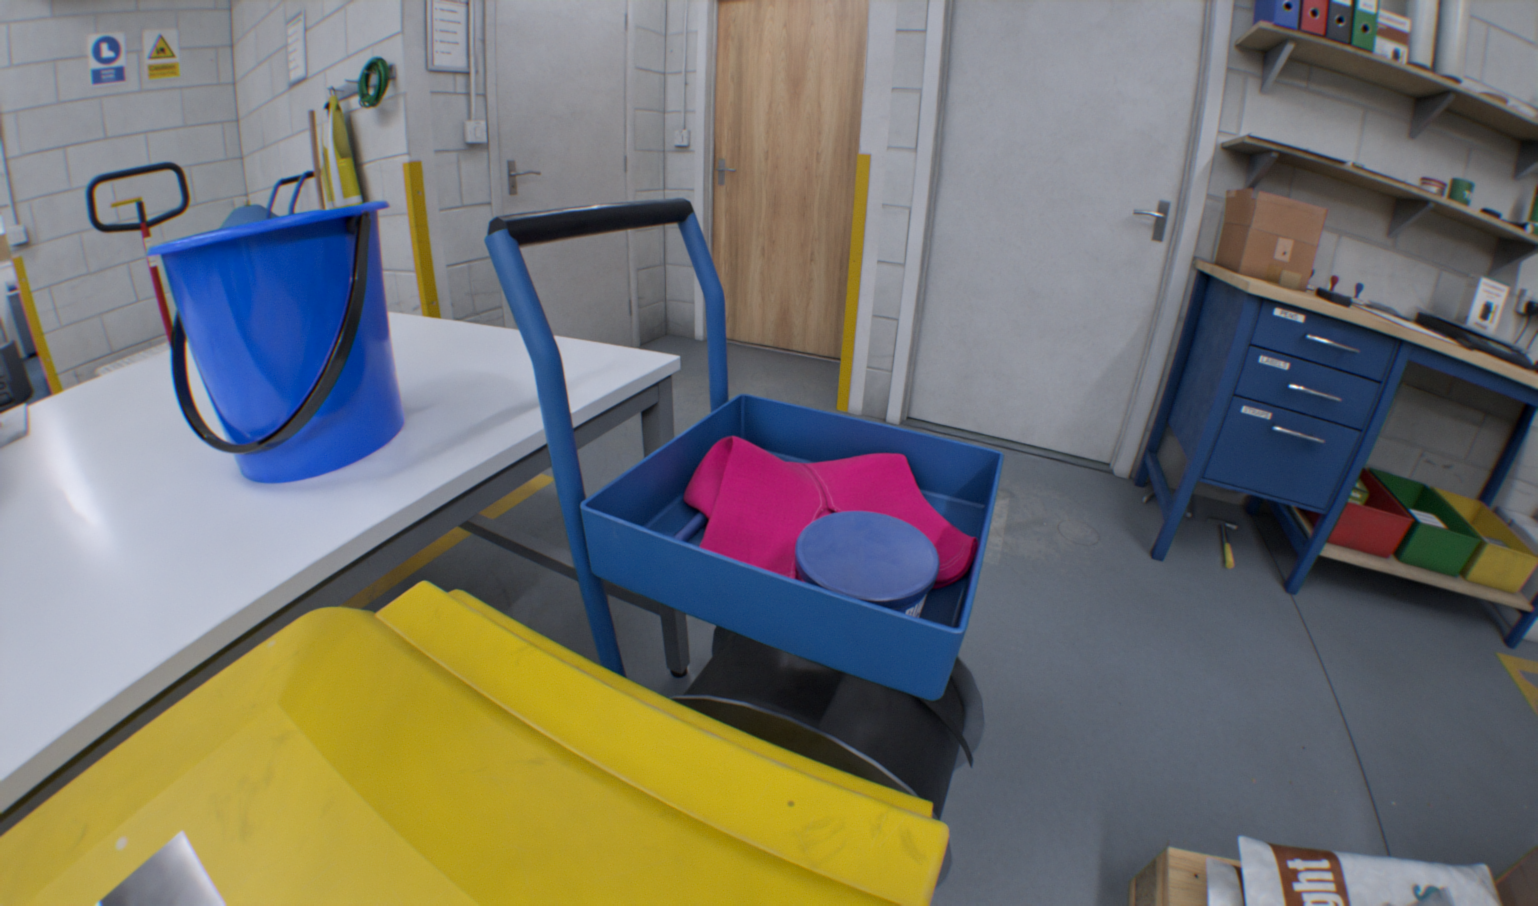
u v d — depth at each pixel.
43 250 1.367
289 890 0.135
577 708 0.266
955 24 1.695
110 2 1.211
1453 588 1.128
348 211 0.427
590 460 2.002
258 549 0.380
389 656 0.261
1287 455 1.288
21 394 2.307
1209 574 1.515
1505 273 1.071
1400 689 1.014
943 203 2.016
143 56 1.494
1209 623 1.320
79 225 1.507
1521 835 0.549
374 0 1.410
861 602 0.340
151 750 0.167
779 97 2.639
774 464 0.534
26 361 3.396
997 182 1.898
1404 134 1.111
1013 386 2.205
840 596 0.344
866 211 2.080
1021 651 1.260
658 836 0.197
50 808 0.120
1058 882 0.760
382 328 0.536
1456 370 0.953
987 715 1.095
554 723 0.256
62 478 0.428
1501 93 0.853
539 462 0.638
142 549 0.351
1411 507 1.468
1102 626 1.330
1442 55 0.859
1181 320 1.750
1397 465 1.521
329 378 0.436
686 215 0.542
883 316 2.238
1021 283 2.022
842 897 0.182
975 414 2.326
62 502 0.386
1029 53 1.642
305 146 1.898
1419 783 0.763
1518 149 0.891
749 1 2.453
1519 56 0.755
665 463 0.518
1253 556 1.595
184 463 0.492
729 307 3.303
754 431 0.646
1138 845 0.800
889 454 0.571
